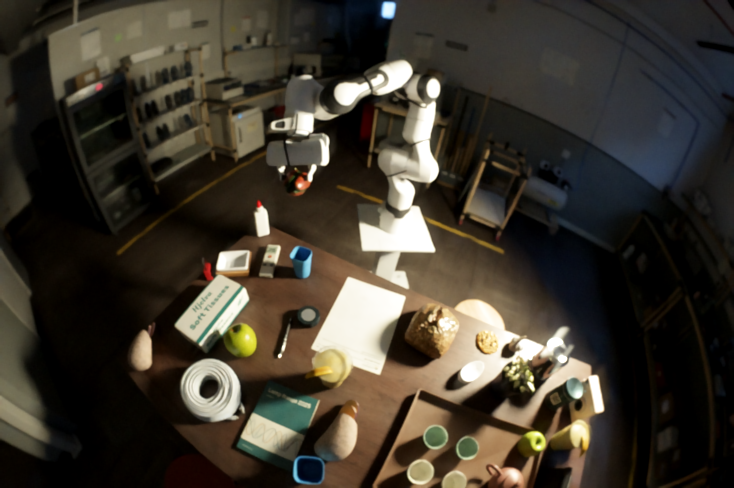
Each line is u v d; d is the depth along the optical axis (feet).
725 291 2.553
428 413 2.082
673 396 2.980
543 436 1.811
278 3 8.963
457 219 8.416
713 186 3.523
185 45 6.004
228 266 2.924
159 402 1.756
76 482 1.471
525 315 5.914
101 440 2.480
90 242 5.795
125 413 3.099
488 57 7.067
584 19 4.372
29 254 4.704
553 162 8.120
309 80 2.244
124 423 2.953
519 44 6.240
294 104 2.258
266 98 11.991
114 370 3.604
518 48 6.349
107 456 2.316
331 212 7.918
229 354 2.270
